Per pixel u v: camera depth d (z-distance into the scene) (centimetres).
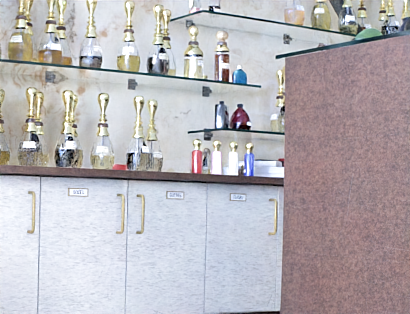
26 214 285.4
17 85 313.2
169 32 338.6
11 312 283.8
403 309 203.8
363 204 216.4
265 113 357.9
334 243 225.4
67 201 291.3
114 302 299.0
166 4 337.9
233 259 318.8
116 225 298.8
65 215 291.0
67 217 291.4
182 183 309.3
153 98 336.0
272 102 359.3
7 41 311.4
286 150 242.7
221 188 316.1
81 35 323.2
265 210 324.4
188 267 310.8
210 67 346.5
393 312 206.6
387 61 209.2
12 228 283.5
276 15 360.0
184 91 341.6
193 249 311.6
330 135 227.2
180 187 309.0
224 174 343.0
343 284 222.1
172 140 339.7
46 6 317.3
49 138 318.6
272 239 326.0
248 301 321.9
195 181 315.6
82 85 323.6
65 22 320.5
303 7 340.0
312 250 232.8
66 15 320.6
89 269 294.9
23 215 285.0
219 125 329.4
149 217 304.0
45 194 288.0
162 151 337.9
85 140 324.5
